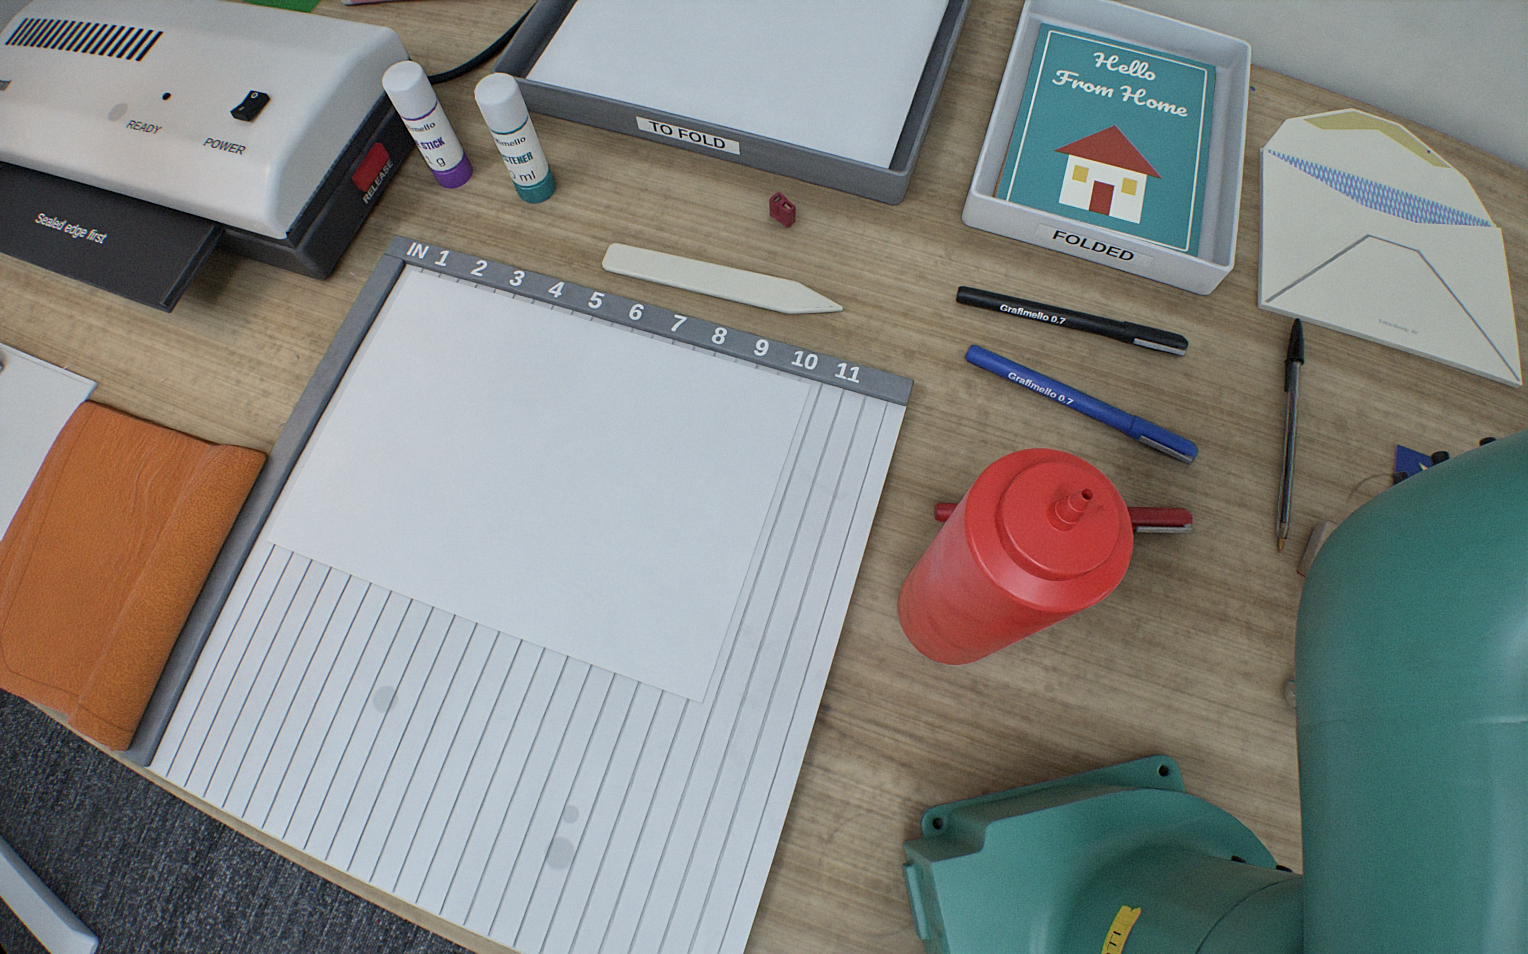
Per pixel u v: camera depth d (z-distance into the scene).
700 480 0.412
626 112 0.488
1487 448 0.136
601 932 0.337
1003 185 0.482
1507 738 0.113
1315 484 0.416
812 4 0.535
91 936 0.969
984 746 0.372
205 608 0.386
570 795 0.359
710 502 0.408
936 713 0.378
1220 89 0.518
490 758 0.364
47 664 0.376
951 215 0.483
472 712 0.372
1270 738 0.369
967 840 0.312
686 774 0.361
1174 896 0.221
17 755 1.077
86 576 0.399
